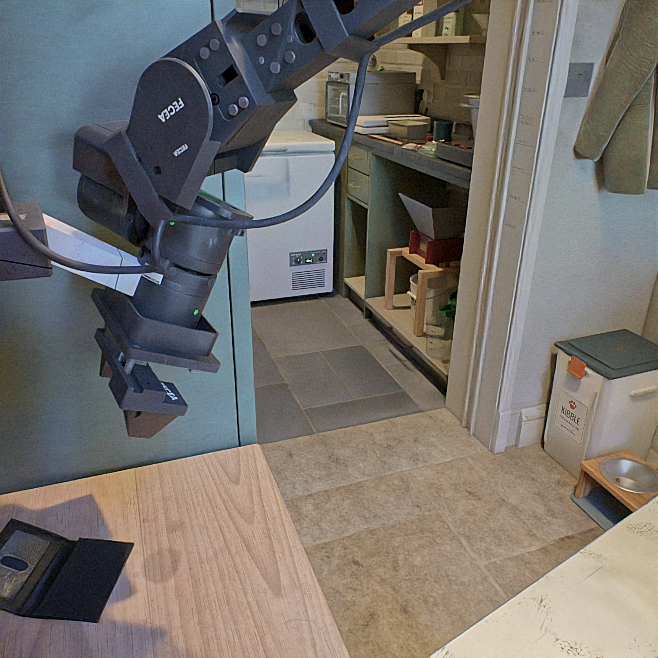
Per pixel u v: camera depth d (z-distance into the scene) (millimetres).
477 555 1640
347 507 1805
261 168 2900
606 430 1828
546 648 401
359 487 1889
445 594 1520
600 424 1812
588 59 1579
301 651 437
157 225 378
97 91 480
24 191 491
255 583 492
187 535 540
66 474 610
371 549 1654
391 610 1475
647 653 398
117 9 462
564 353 1887
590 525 1750
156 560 513
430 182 2882
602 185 1768
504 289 1859
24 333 538
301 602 476
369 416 2257
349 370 2580
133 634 448
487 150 1844
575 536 1710
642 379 1783
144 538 536
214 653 435
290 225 3072
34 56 456
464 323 2108
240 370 635
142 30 474
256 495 589
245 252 583
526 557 1635
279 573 502
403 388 2453
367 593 1520
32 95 466
